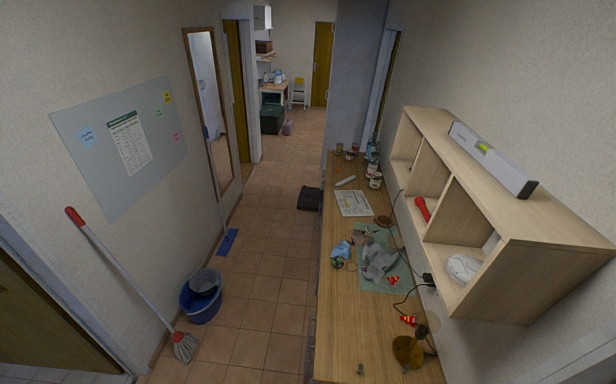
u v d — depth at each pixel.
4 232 0.848
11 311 1.185
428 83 1.397
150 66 1.393
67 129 0.969
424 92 1.442
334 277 1.298
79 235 1.071
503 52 0.812
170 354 1.749
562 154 0.579
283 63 6.205
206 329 1.900
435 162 0.947
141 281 1.496
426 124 0.964
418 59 1.595
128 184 1.308
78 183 1.043
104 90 1.121
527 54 0.712
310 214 3.074
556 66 0.617
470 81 0.985
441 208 0.743
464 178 0.634
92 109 1.064
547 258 0.480
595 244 0.459
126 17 1.200
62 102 0.948
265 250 2.567
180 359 1.650
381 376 0.946
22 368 1.638
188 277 1.938
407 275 1.331
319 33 5.841
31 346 1.437
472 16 1.017
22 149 0.836
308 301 2.130
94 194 1.115
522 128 0.703
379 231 1.600
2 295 1.097
